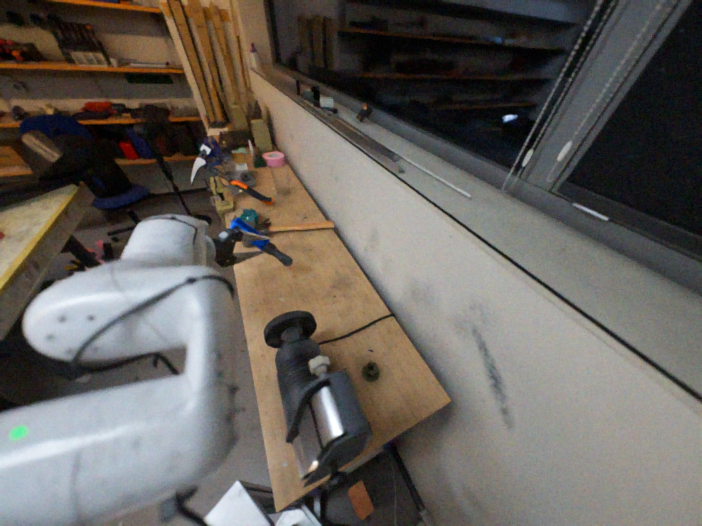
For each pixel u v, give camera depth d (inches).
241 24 74.61
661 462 11.48
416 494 46.25
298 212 45.39
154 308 8.06
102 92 92.54
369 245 34.59
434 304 24.29
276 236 39.65
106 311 7.59
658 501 12.03
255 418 55.71
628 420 12.17
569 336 13.54
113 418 6.30
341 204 40.17
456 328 22.23
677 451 10.86
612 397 12.51
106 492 5.77
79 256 68.45
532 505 19.89
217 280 9.68
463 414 25.15
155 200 120.88
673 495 11.44
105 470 5.79
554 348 14.50
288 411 16.71
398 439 48.39
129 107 98.46
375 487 48.41
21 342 46.72
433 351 26.98
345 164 34.22
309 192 57.27
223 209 42.99
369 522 44.89
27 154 56.87
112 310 7.64
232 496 17.78
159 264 11.12
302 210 46.00
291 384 17.47
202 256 17.84
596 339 12.41
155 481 6.16
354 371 24.34
